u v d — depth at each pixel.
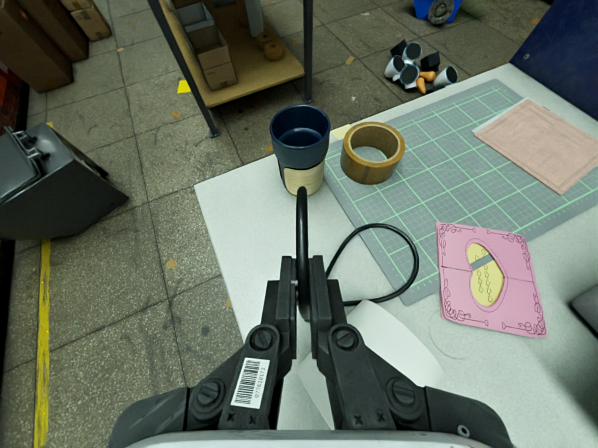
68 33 1.873
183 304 1.097
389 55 1.856
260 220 0.375
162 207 1.337
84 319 1.090
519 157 0.398
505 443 0.061
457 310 0.299
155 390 0.954
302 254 0.112
